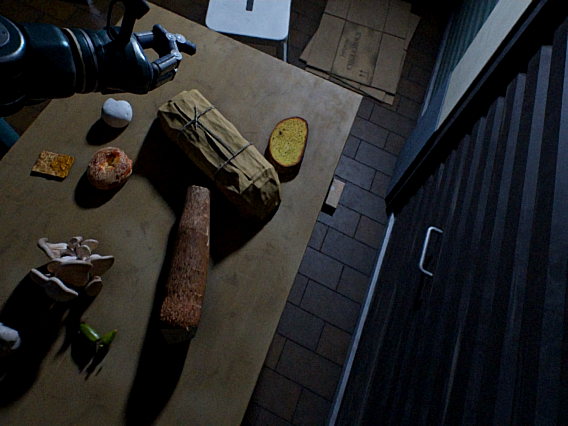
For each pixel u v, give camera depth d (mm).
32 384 612
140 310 676
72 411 603
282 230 768
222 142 748
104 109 793
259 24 1127
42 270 686
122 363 639
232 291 708
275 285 721
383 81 1935
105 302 675
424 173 1348
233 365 656
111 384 625
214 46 950
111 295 681
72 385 618
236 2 1155
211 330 676
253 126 864
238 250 741
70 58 341
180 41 467
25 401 602
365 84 1914
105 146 802
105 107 793
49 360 629
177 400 625
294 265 741
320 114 899
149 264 711
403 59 2038
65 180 761
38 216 726
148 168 792
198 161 754
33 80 334
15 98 327
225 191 736
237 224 763
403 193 1502
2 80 304
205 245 685
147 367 641
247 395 640
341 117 902
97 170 742
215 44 953
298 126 856
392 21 2127
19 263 687
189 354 656
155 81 427
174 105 772
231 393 638
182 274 639
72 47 347
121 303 678
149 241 729
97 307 671
